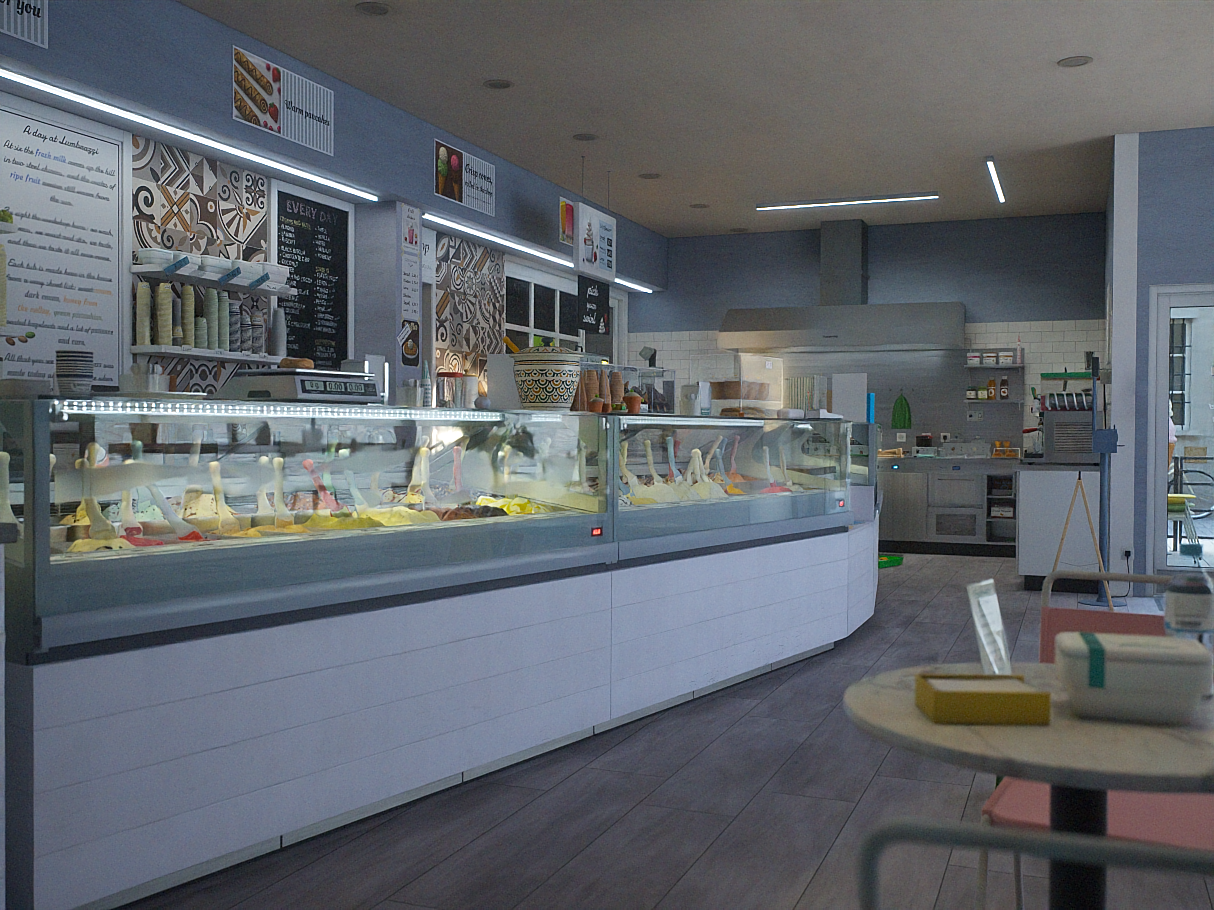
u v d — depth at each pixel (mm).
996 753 1341
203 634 2824
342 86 6997
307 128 6677
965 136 8212
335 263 7696
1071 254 11033
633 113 7671
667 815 3412
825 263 11498
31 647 2457
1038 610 7466
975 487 10706
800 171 9332
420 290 8042
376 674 3271
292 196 7269
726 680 5102
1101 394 8249
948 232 11446
